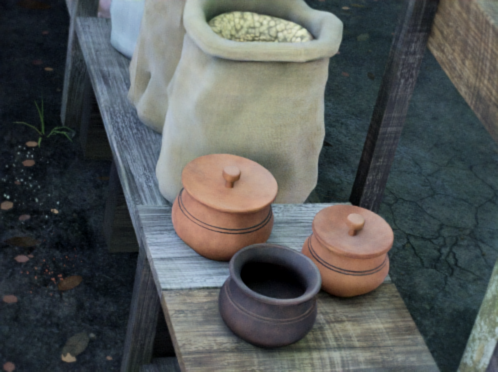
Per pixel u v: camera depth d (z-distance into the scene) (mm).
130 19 2732
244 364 1932
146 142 2567
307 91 2238
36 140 3110
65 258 2760
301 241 2213
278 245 1985
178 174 2318
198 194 2042
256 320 1899
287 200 2369
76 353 2521
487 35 2126
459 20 2222
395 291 2143
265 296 1879
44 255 2756
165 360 2406
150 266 2116
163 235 2159
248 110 2231
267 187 2095
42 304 2626
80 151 3104
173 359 2412
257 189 2093
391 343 2031
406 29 2318
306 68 2214
